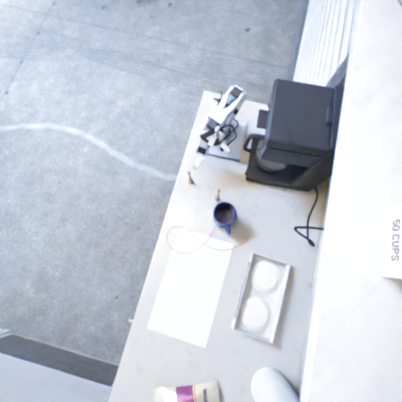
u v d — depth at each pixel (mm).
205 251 837
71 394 1162
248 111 973
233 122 944
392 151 334
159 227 1769
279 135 588
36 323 1606
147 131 1956
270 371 724
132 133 1951
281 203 882
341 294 288
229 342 770
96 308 1632
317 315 284
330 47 1189
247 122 961
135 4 2276
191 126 1971
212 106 977
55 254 1715
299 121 598
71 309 1629
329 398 262
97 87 2052
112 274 1686
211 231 855
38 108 1997
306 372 276
